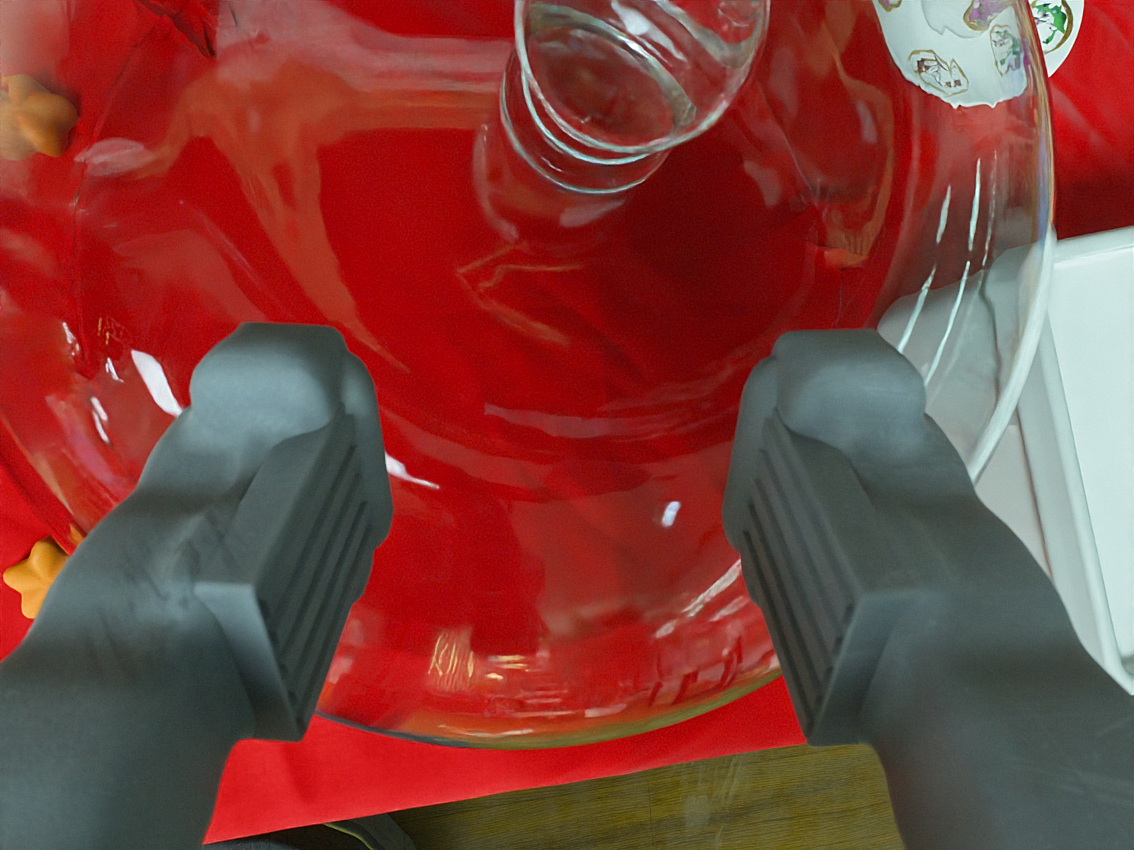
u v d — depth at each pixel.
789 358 0.096
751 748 0.337
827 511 0.083
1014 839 0.061
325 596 0.094
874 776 1.340
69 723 0.064
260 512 0.082
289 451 0.089
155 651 0.071
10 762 0.062
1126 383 0.279
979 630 0.074
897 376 0.091
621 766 0.324
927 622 0.075
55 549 0.274
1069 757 0.063
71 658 0.070
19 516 0.282
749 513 0.106
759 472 0.101
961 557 0.080
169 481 0.089
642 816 1.255
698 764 1.276
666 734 0.326
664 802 1.263
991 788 0.063
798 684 0.090
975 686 0.069
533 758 0.315
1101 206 0.380
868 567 0.077
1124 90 0.385
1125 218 0.383
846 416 0.091
